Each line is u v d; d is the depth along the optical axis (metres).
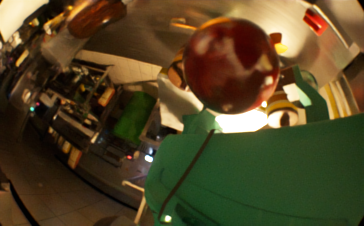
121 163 4.343
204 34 0.062
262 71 0.055
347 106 0.356
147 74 1.755
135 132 1.993
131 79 2.003
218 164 0.067
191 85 0.082
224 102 0.072
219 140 0.076
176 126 0.672
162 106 0.517
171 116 0.576
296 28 0.115
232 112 0.079
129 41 0.275
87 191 2.421
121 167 4.277
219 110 0.082
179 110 0.498
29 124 3.176
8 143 0.925
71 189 1.945
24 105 1.760
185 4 0.164
